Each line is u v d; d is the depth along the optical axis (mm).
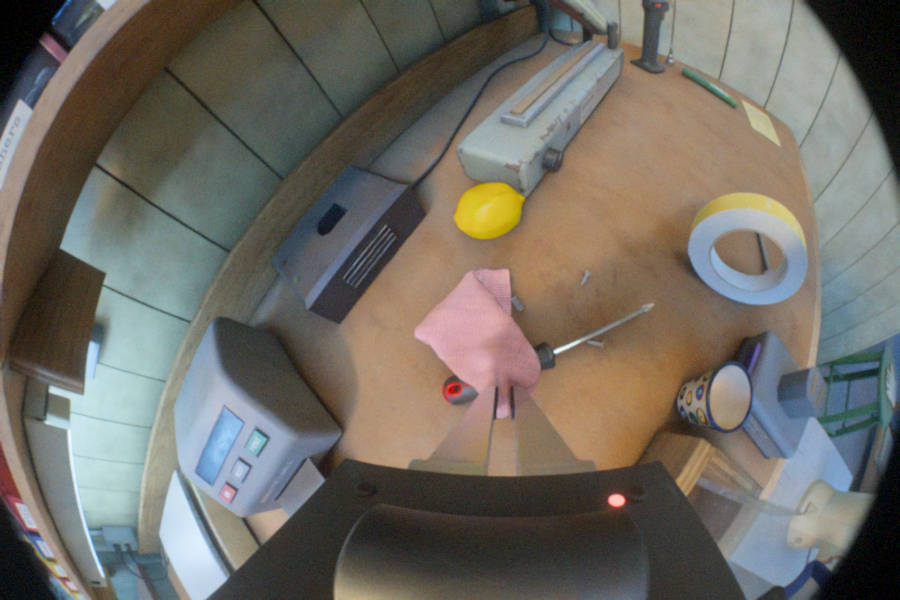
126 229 183
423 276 286
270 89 242
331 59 269
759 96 177
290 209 330
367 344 281
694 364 170
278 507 223
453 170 325
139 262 217
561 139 252
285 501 208
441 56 336
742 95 200
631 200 236
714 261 162
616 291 217
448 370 245
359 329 290
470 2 321
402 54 336
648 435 168
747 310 156
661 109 257
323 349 298
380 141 373
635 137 258
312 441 210
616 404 188
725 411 123
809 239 118
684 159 225
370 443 244
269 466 184
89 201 120
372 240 268
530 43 413
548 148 238
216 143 233
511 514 53
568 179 269
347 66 293
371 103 320
